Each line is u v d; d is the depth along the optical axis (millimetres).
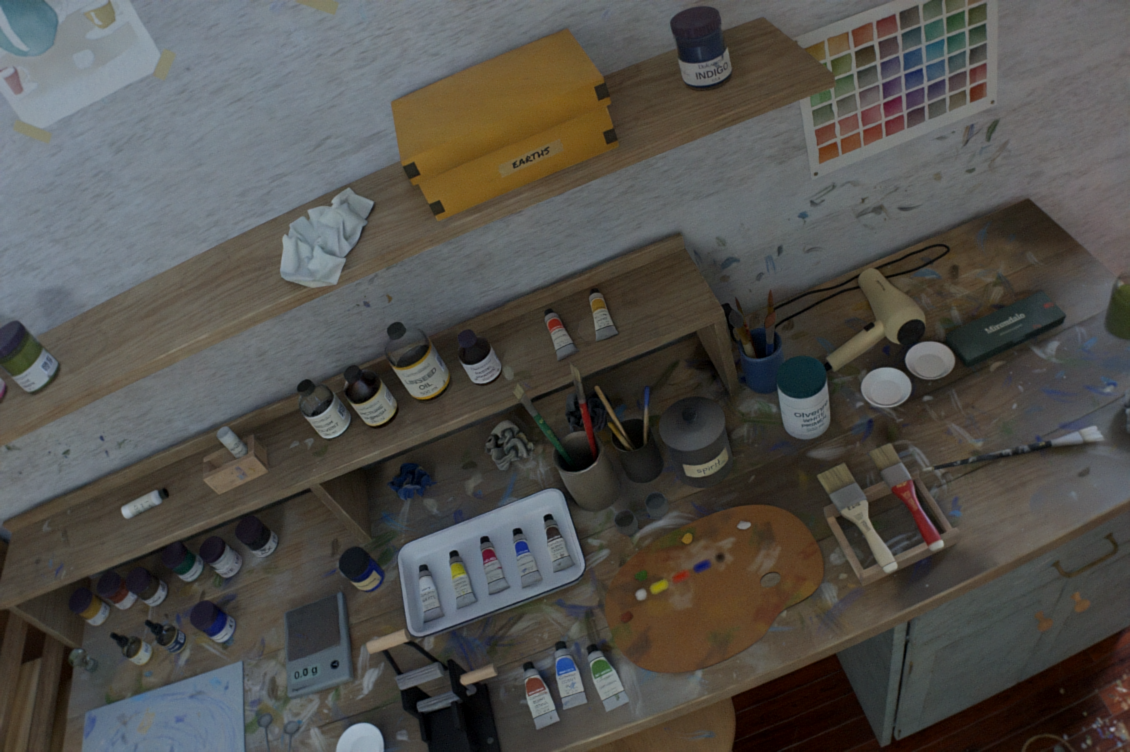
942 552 1184
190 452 1495
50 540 1463
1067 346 1347
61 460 1470
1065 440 1221
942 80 1384
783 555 1264
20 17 938
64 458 1469
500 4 1119
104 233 1187
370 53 1120
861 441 1362
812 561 1241
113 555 1381
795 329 1572
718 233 1509
